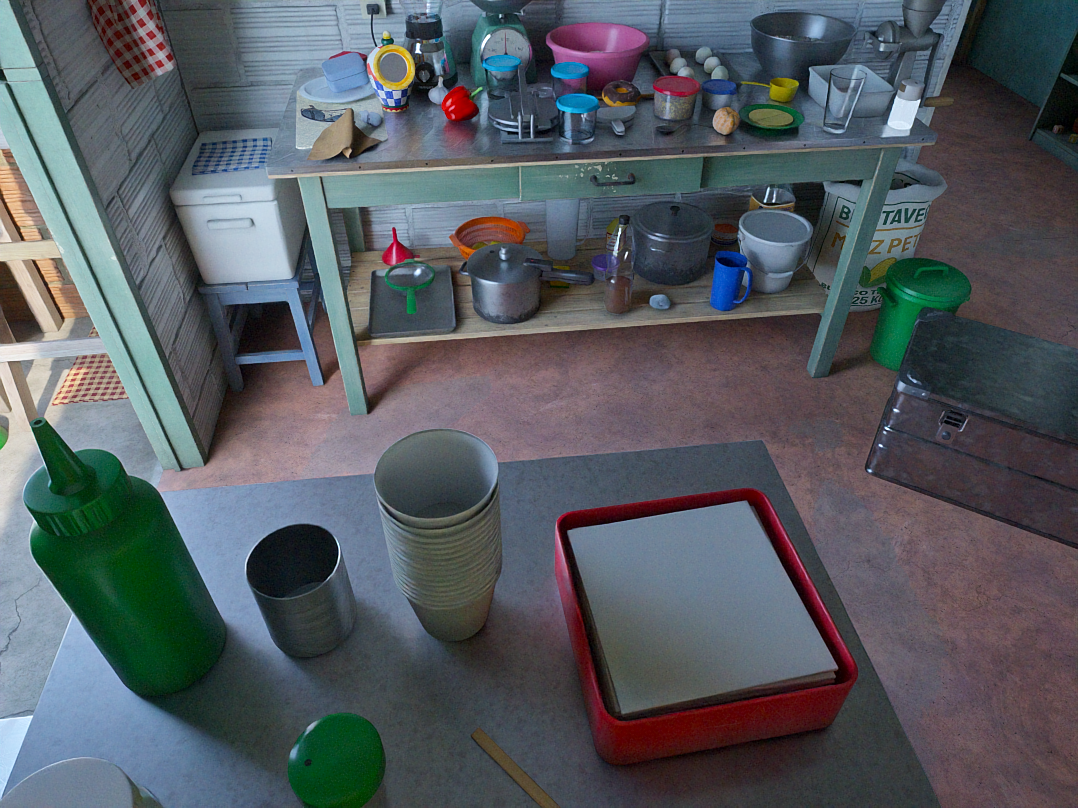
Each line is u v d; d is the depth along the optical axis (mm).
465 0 2261
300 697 424
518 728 411
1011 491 2024
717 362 2611
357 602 470
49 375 2544
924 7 1930
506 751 402
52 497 340
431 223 2720
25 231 2551
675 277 2488
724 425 2375
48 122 1552
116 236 1771
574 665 439
